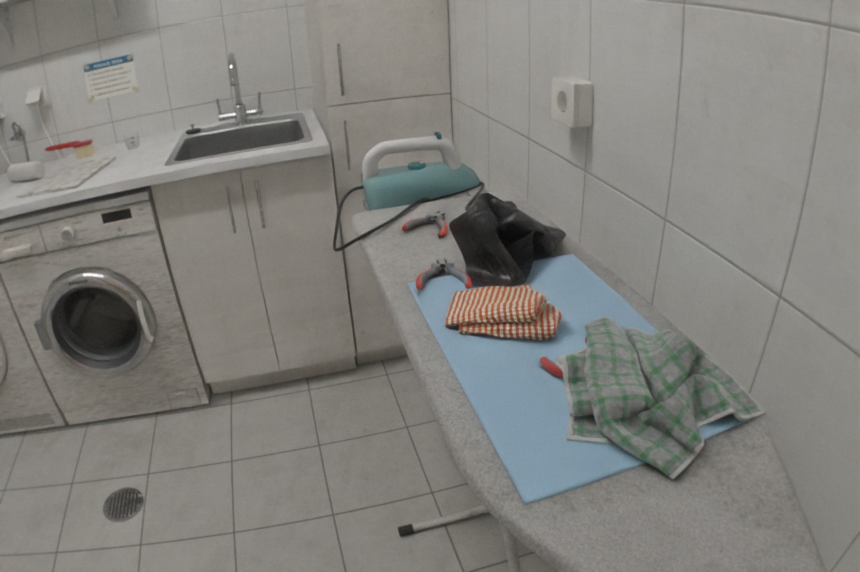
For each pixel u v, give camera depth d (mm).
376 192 1188
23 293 1535
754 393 664
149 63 1861
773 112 555
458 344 743
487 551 1384
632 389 582
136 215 1547
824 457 541
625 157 885
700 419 574
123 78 1853
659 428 555
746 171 622
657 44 734
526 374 680
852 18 410
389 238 1052
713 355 744
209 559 1360
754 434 550
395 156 1744
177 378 1846
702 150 696
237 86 1897
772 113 557
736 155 634
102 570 1287
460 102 1637
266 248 1741
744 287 662
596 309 801
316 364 2068
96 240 1539
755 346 654
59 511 1460
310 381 2067
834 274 510
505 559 1357
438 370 698
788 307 588
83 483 1577
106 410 1822
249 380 2018
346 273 1887
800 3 469
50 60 1722
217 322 1808
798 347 577
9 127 1774
